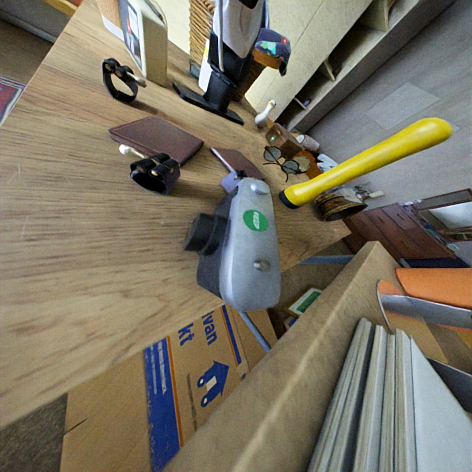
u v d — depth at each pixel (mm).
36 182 81
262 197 98
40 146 92
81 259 73
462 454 60
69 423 311
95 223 85
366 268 188
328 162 2004
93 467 299
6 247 63
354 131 2133
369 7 1129
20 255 64
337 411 61
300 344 82
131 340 67
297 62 1244
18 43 907
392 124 1799
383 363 76
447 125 109
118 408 352
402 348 83
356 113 2092
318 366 74
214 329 553
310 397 63
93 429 322
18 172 79
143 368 407
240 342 576
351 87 2035
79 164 99
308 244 210
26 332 54
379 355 78
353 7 994
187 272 97
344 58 1453
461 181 1439
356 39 1360
